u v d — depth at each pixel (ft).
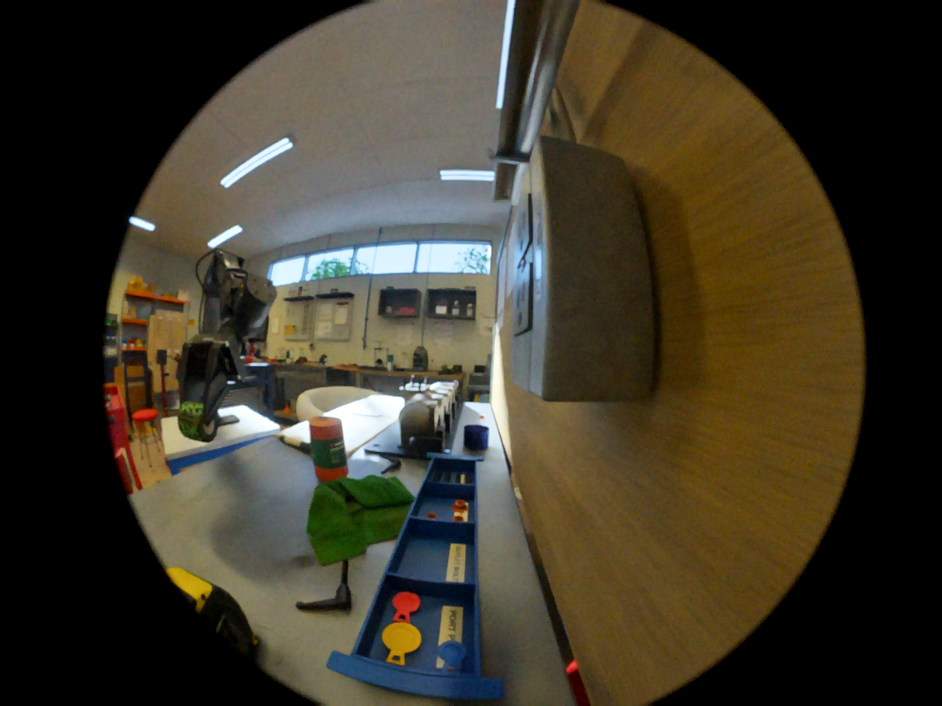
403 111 3.058
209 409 0.445
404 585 0.378
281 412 7.485
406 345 9.408
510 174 0.618
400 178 5.889
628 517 0.247
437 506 0.839
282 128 2.092
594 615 0.208
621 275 0.225
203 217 3.233
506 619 0.322
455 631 0.271
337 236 9.111
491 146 4.600
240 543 0.275
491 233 9.403
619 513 0.271
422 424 1.362
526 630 0.280
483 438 1.554
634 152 0.211
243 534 0.319
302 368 7.402
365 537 0.568
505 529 0.727
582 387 0.227
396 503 0.798
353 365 7.770
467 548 0.601
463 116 3.454
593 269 0.224
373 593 0.352
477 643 0.208
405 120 3.388
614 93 0.174
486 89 2.563
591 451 0.407
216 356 0.481
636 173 0.227
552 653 0.197
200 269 6.458
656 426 0.237
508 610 0.353
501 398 2.048
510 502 0.920
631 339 0.228
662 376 0.236
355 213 7.630
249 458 0.775
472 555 0.568
